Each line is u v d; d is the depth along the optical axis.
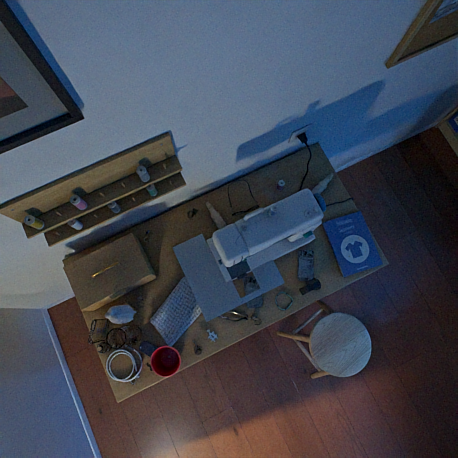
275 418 1.965
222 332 1.347
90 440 1.886
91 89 0.660
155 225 1.436
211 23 0.647
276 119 1.150
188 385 1.999
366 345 1.620
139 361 1.323
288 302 1.373
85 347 2.040
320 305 1.978
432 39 1.109
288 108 1.116
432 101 1.811
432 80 1.508
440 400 1.990
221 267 1.316
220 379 2.007
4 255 1.151
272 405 1.979
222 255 1.133
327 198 1.465
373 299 2.108
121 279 1.265
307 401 1.985
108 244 1.292
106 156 0.891
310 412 1.972
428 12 0.928
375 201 2.240
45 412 1.627
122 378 1.310
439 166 2.294
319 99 1.161
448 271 2.147
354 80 1.150
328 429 1.954
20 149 0.722
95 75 0.634
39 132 0.670
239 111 0.991
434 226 2.207
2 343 1.553
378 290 2.120
